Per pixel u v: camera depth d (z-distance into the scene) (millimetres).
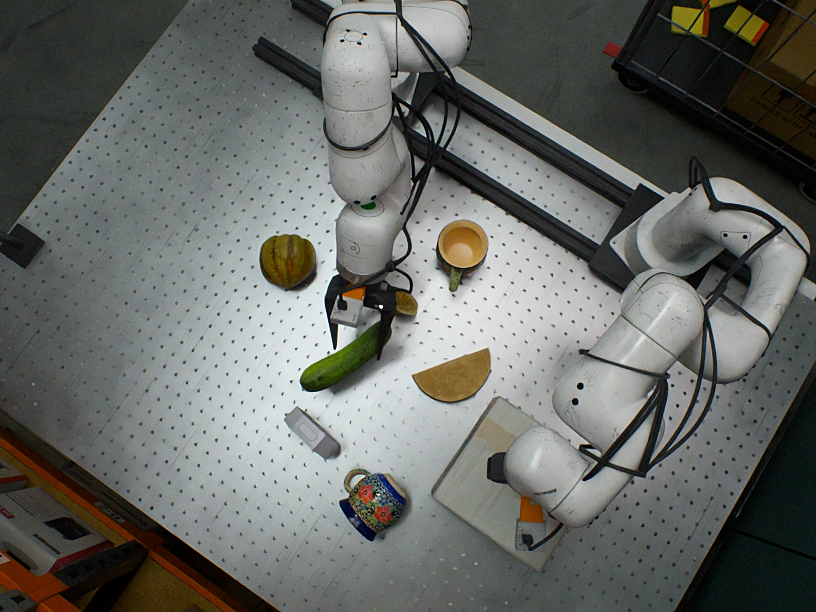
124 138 1242
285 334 1177
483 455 1051
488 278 1191
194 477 1137
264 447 1144
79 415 1166
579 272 1191
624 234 1160
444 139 1236
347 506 1059
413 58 797
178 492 1133
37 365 1171
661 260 1077
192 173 1229
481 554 1111
